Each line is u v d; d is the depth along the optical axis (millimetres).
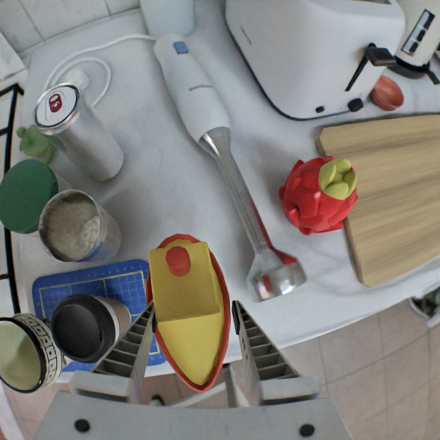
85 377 104
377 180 337
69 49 425
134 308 324
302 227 308
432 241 316
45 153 358
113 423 80
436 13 242
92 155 288
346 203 247
